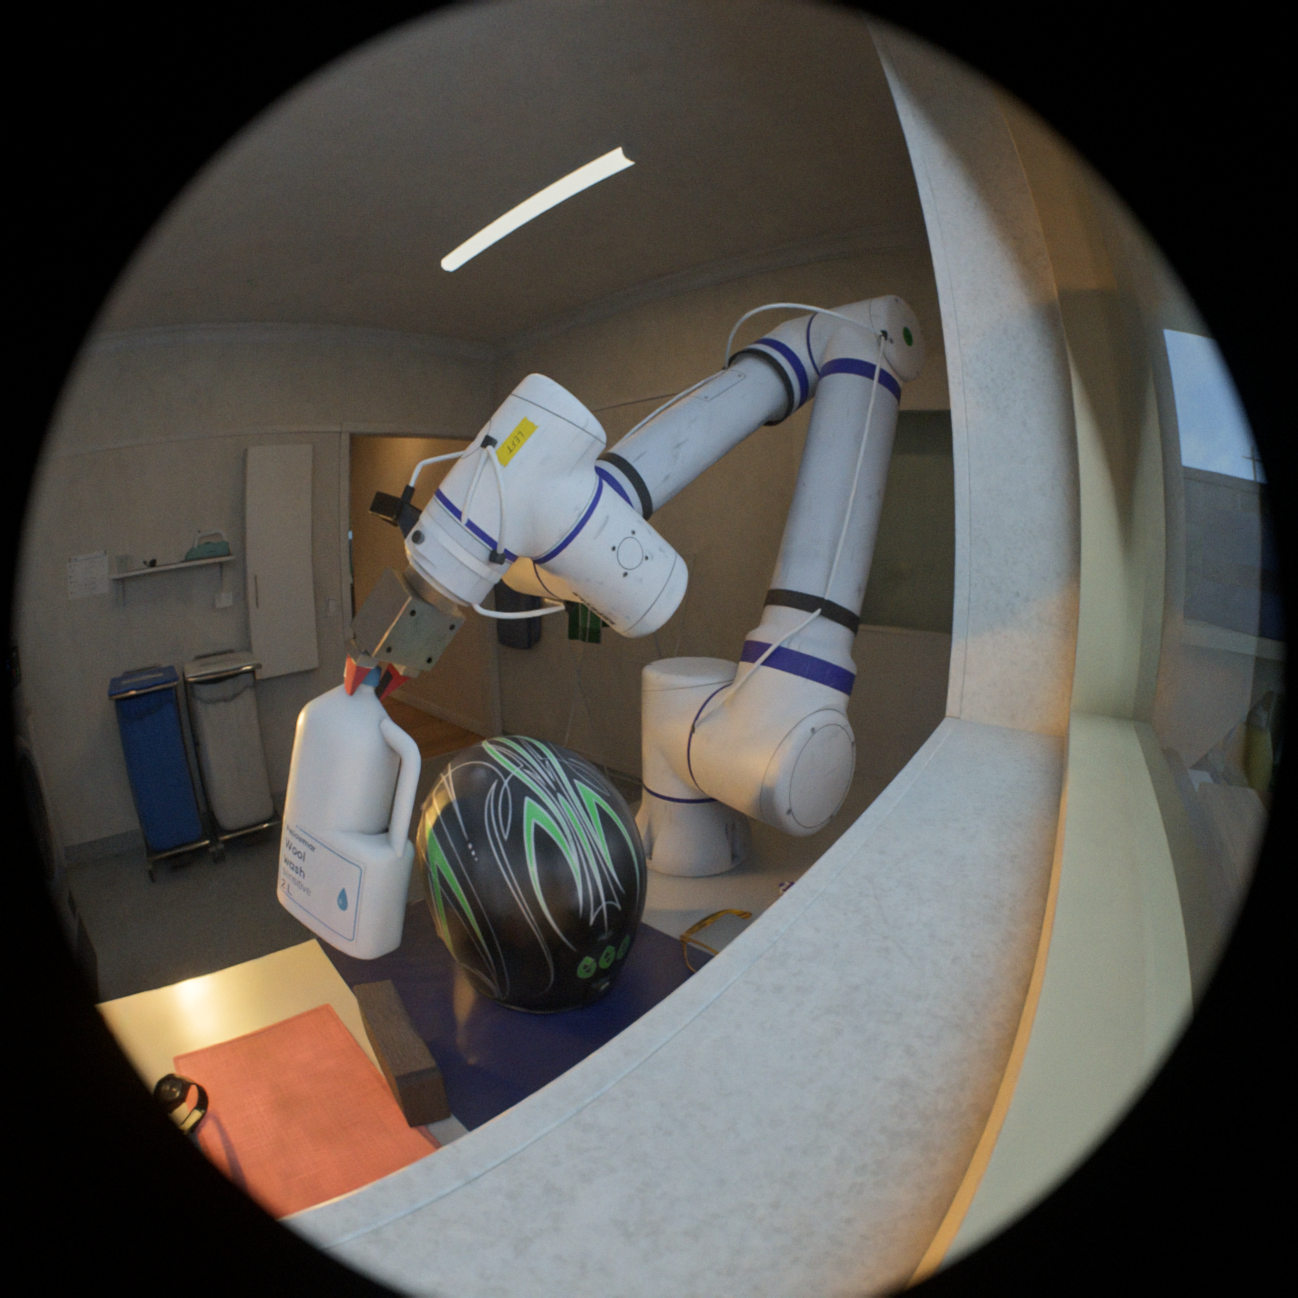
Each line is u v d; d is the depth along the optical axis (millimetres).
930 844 316
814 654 705
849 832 343
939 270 472
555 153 1512
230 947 1683
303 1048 443
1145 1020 105
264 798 2506
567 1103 156
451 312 2962
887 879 286
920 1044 168
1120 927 156
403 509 542
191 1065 350
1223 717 378
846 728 721
